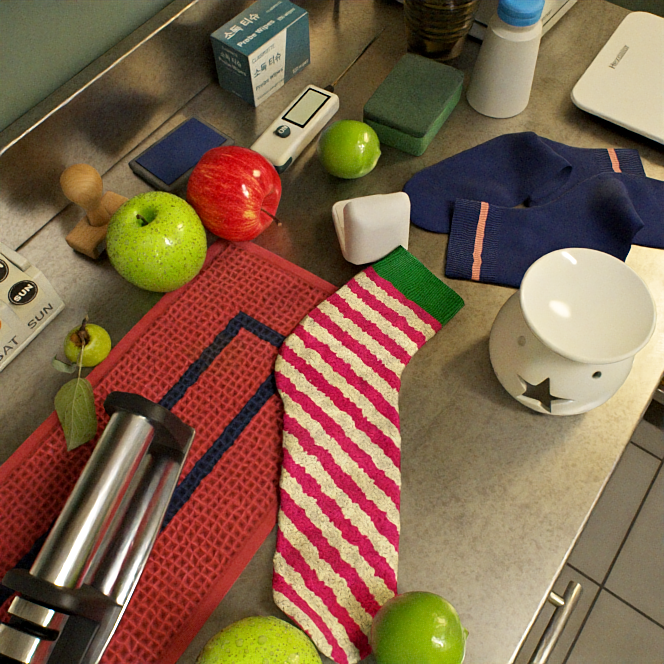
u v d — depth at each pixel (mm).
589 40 686
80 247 544
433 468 463
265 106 643
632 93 620
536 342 426
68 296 537
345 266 548
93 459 404
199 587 423
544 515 446
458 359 505
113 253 492
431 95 602
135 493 448
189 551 435
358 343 501
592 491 453
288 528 435
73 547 378
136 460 412
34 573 371
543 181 569
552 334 410
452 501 451
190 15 587
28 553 435
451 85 608
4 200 522
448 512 447
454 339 513
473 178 589
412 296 523
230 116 637
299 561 425
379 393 480
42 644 360
